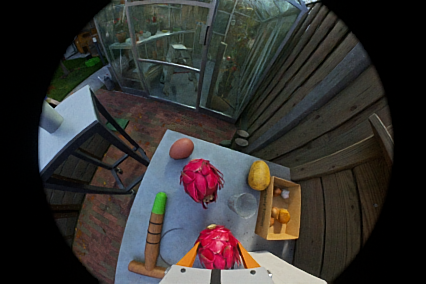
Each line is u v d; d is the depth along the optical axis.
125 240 0.153
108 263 0.416
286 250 0.229
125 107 1.259
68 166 0.447
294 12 0.375
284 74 0.749
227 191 0.284
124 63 1.190
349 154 0.166
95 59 1.448
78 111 0.207
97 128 0.244
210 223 0.233
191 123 1.440
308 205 0.272
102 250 0.460
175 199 0.239
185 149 0.253
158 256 0.161
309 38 0.414
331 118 0.304
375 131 0.078
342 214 0.149
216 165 0.312
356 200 0.126
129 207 0.781
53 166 0.125
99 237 0.514
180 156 0.255
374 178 0.095
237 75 2.678
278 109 0.789
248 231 0.243
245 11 1.422
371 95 0.126
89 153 0.686
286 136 0.590
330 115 0.310
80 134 0.193
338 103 0.270
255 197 0.296
